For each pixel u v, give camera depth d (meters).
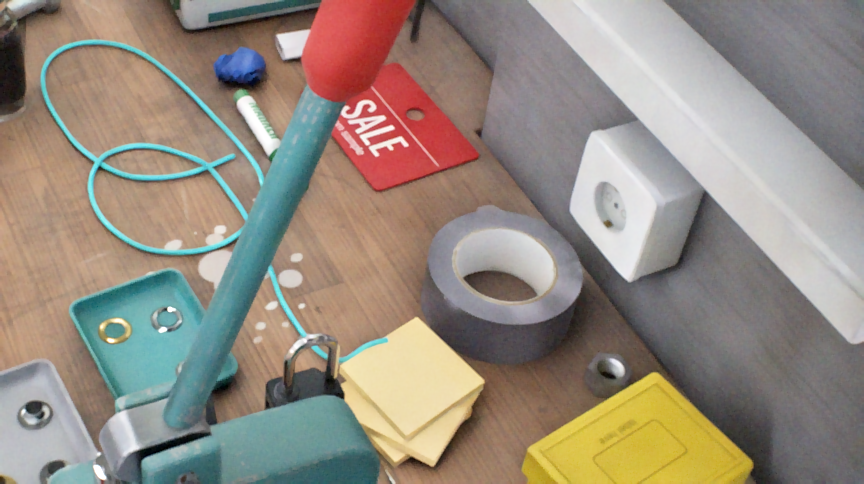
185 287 1.004
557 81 1.028
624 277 1.015
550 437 0.868
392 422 0.914
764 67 0.801
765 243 0.759
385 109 1.186
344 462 0.673
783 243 0.744
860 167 0.749
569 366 0.987
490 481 0.911
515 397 0.964
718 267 0.899
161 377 0.956
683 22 0.860
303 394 0.874
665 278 0.963
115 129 1.153
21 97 1.144
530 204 1.111
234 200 1.090
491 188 1.123
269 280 1.034
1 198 1.085
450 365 0.945
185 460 0.603
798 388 0.855
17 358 0.967
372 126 1.169
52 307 1.003
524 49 1.062
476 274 1.050
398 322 1.010
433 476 0.911
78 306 0.988
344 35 0.476
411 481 0.907
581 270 0.993
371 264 1.052
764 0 0.785
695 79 0.817
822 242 0.719
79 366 0.964
